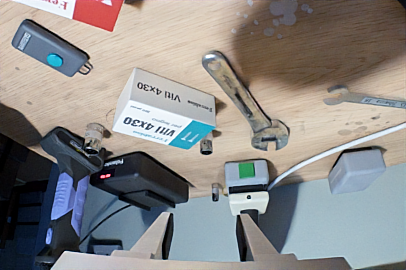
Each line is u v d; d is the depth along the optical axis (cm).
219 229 58.4
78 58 22.5
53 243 29.1
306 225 52.1
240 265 8.0
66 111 31.3
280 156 44.0
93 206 74.4
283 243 52.1
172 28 21.4
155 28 21.3
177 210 64.5
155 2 19.1
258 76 26.8
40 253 28.7
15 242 350.3
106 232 68.5
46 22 19.9
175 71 26.0
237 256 54.1
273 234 53.7
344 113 32.9
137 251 10.1
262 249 11.2
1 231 334.2
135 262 8.0
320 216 51.9
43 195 350.2
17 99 28.6
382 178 50.5
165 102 25.2
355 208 49.9
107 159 43.7
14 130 34.9
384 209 47.5
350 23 20.7
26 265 321.6
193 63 25.1
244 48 23.5
